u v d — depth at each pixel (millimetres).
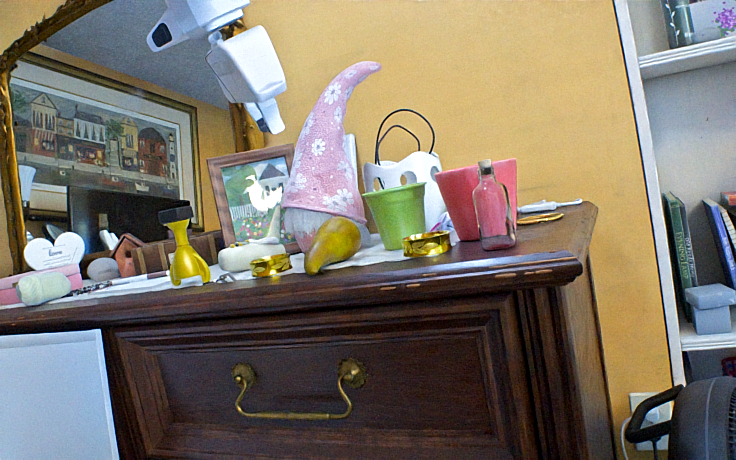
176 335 799
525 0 964
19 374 639
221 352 798
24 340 661
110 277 1259
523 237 684
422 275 611
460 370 648
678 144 1117
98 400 798
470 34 1015
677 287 1159
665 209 1136
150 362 855
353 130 1143
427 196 908
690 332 970
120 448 897
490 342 614
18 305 1082
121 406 899
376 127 1121
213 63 716
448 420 664
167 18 630
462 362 645
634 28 1117
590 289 934
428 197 909
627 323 977
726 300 918
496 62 1003
